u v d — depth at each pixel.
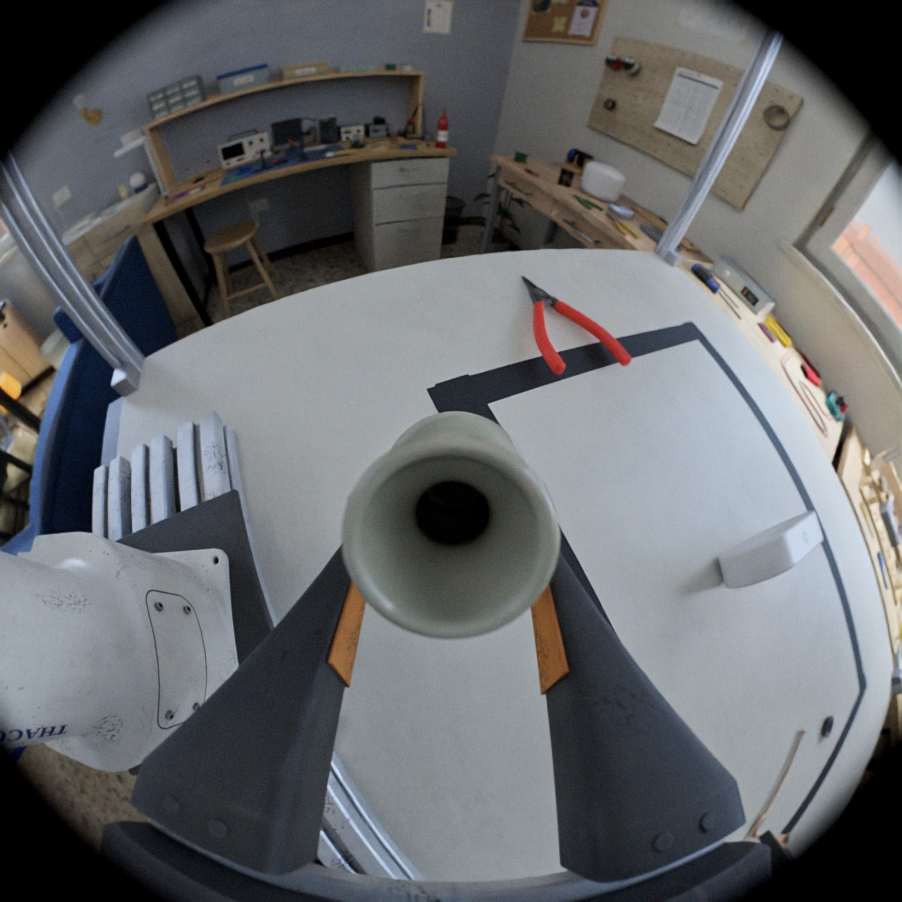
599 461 0.280
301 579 0.210
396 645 0.198
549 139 1.167
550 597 0.085
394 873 0.088
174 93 0.476
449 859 0.115
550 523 0.054
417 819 0.134
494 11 0.647
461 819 0.136
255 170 0.855
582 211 0.796
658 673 0.195
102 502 0.170
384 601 0.057
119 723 0.058
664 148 0.707
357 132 1.057
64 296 0.145
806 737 0.135
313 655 0.064
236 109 0.781
